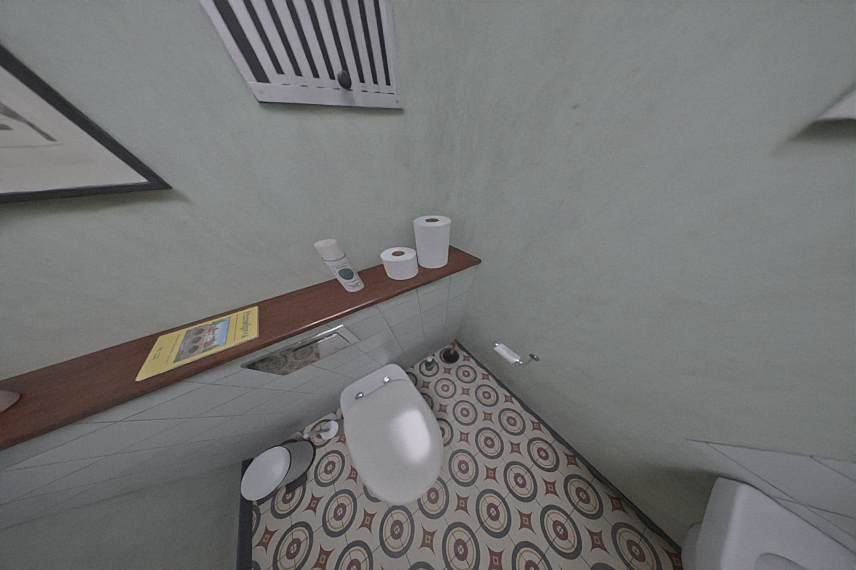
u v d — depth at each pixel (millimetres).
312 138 329
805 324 228
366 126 356
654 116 230
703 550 329
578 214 350
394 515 797
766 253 222
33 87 187
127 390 321
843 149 165
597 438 704
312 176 369
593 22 227
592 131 277
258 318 450
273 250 432
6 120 195
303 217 414
